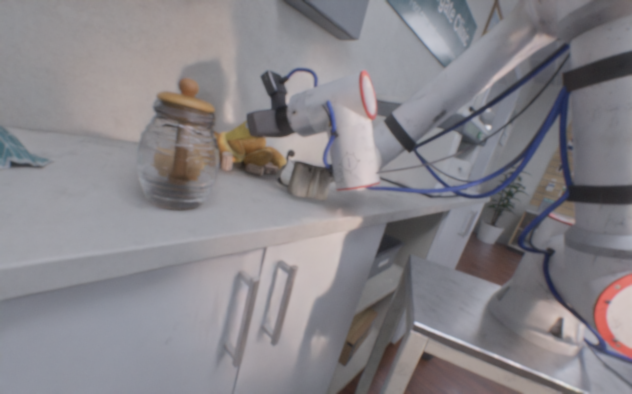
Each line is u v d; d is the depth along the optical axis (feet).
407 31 4.277
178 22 2.093
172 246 0.899
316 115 1.513
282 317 1.451
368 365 2.639
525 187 12.530
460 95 1.555
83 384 0.924
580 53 1.065
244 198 1.506
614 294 1.043
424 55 4.925
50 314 0.777
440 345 1.431
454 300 1.792
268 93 1.681
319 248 1.690
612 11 0.941
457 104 1.590
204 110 1.048
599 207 1.093
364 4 3.003
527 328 1.568
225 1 2.272
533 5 1.310
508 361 1.345
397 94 4.758
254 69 2.681
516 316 1.619
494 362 1.363
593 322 1.100
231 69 2.519
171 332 1.109
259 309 1.480
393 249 3.767
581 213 1.171
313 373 2.396
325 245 1.729
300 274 1.645
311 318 1.969
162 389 1.190
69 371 0.874
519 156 1.261
